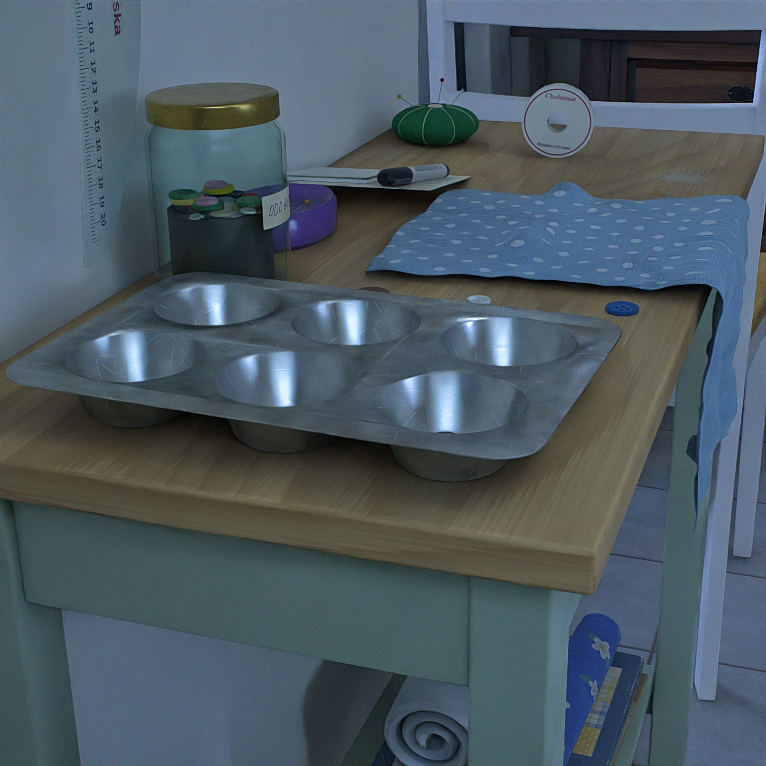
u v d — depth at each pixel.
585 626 1.374
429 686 1.194
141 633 0.919
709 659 1.725
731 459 1.644
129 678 0.910
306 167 1.104
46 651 0.695
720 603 1.703
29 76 0.721
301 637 0.618
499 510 0.552
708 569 1.696
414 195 1.037
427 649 0.597
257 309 0.742
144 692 0.934
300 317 0.702
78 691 0.847
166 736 0.975
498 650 0.577
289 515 0.563
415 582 0.586
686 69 2.344
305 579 0.605
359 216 0.983
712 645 1.719
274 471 0.590
